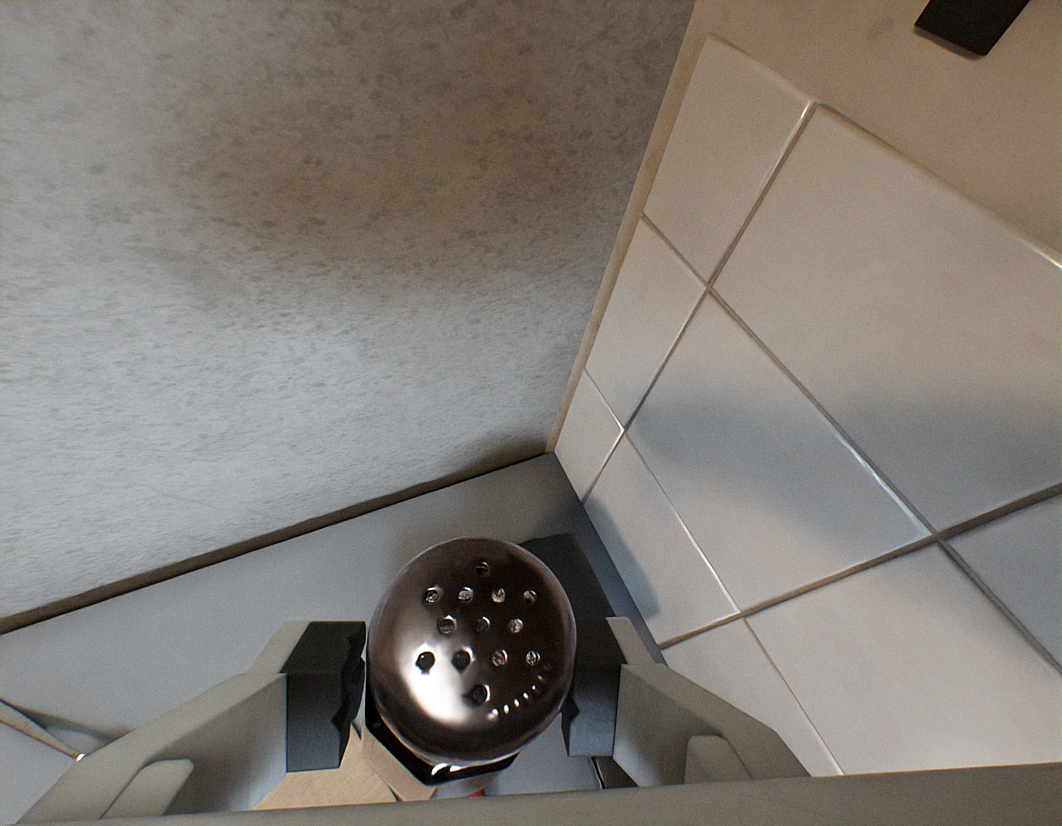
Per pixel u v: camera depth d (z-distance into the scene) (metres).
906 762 0.223
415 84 0.200
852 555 0.219
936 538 0.185
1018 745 0.177
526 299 0.340
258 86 0.179
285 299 0.257
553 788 0.360
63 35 0.148
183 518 0.379
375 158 0.217
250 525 0.430
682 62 0.237
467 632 0.070
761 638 0.294
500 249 0.292
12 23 0.142
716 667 0.349
